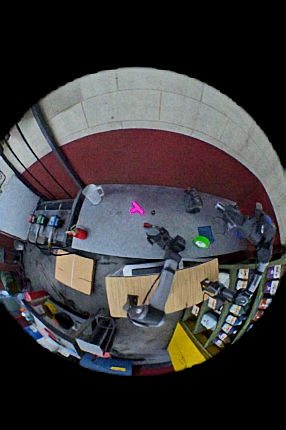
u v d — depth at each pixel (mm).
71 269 1227
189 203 596
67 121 202
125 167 628
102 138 386
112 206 717
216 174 512
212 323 321
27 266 1206
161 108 193
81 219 685
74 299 1086
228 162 357
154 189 768
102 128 318
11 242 988
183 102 122
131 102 172
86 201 748
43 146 289
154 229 640
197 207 564
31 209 768
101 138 385
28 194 667
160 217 672
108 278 542
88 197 763
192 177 627
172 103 148
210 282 417
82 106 142
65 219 719
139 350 551
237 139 153
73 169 607
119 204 721
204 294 447
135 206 687
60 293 1096
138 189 771
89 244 611
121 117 262
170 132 327
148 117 258
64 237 632
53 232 618
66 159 490
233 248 538
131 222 664
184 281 512
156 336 766
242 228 166
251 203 470
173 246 411
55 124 179
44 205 860
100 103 156
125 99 152
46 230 683
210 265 533
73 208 729
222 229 614
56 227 628
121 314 433
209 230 611
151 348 574
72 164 552
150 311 178
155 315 169
